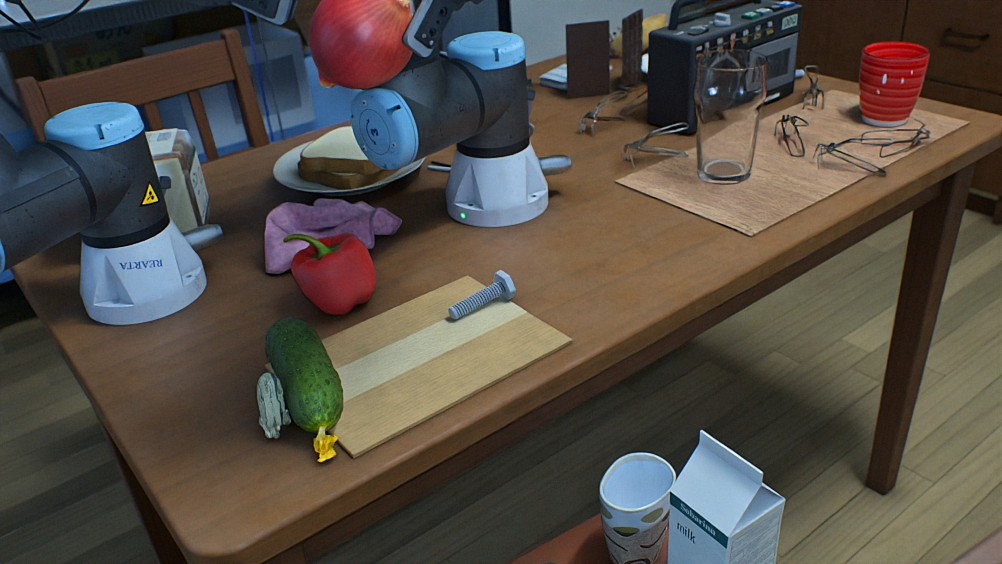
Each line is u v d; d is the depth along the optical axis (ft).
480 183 3.347
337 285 2.797
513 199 3.360
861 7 7.994
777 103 4.358
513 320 2.787
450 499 5.331
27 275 3.326
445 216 3.512
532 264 3.121
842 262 7.430
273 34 8.903
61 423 6.265
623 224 3.340
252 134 5.322
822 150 3.792
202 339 2.847
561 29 9.586
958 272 7.161
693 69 3.893
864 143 3.505
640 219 3.366
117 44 10.607
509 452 5.660
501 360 2.603
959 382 5.947
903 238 7.712
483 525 5.128
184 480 2.266
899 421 4.800
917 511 4.984
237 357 2.742
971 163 4.052
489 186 3.341
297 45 8.879
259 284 3.137
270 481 2.239
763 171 3.647
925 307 4.400
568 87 4.593
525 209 3.394
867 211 3.367
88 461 5.881
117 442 2.476
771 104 4.352
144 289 2.926
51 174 2.588
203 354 2.770
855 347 6.374
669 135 4.092
